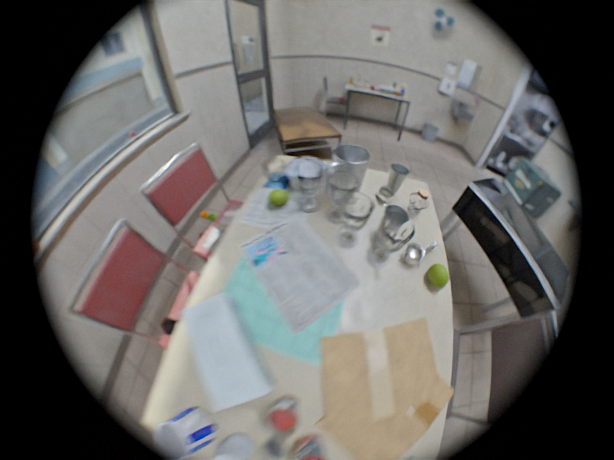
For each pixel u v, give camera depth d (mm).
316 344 330
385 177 691
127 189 760
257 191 637
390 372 272
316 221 546
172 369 262
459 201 785
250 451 151
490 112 1645
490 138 1758
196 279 698
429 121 2581
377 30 1640
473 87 1693
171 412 190
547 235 796
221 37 967
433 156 2333
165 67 722
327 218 553
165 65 709
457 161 2327
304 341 334
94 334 487
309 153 1899
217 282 420
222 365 241
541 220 892
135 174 796
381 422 202
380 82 2366
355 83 2207
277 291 408
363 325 355
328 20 1692
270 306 385
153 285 1056
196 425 160
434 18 1062
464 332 494
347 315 372
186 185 703
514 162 1917
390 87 2259
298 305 387
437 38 1361
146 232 970
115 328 328
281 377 284
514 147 1985
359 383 265
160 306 988
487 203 615
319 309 380
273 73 2081
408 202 600
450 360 266
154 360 725
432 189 1794
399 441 163
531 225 493
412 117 2663
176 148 1084
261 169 1991
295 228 529
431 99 2245
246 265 451
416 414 198
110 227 673
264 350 322
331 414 224
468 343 771
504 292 943
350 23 1661
